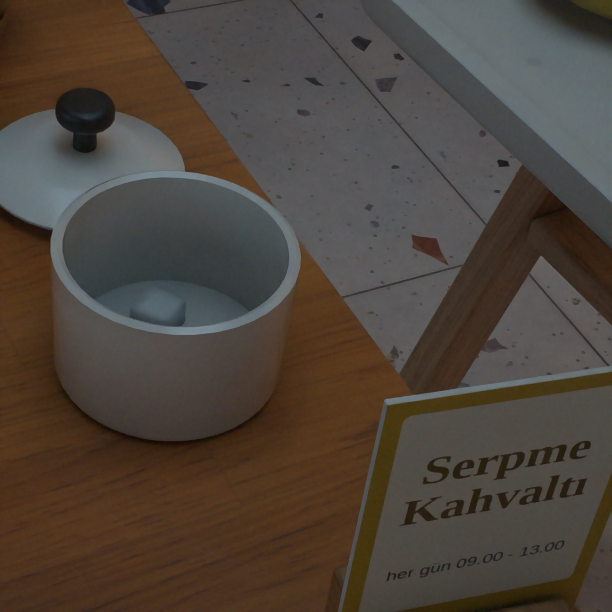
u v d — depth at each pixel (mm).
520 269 997
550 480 387
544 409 366
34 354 556
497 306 1019
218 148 660
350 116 1975
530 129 667
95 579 486
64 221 525
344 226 1809
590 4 733
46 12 722
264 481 524
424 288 1744
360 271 1753
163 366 502
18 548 491
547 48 737
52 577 485
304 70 2041
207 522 508
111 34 715
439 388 1067
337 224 1810
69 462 520
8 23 711
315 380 563
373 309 1707
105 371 511
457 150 1948
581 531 408
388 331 1684
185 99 683
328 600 430
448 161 1928
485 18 751
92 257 556
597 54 738
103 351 505
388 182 1882
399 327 1691
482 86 689
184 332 492
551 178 664
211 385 513
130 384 510
